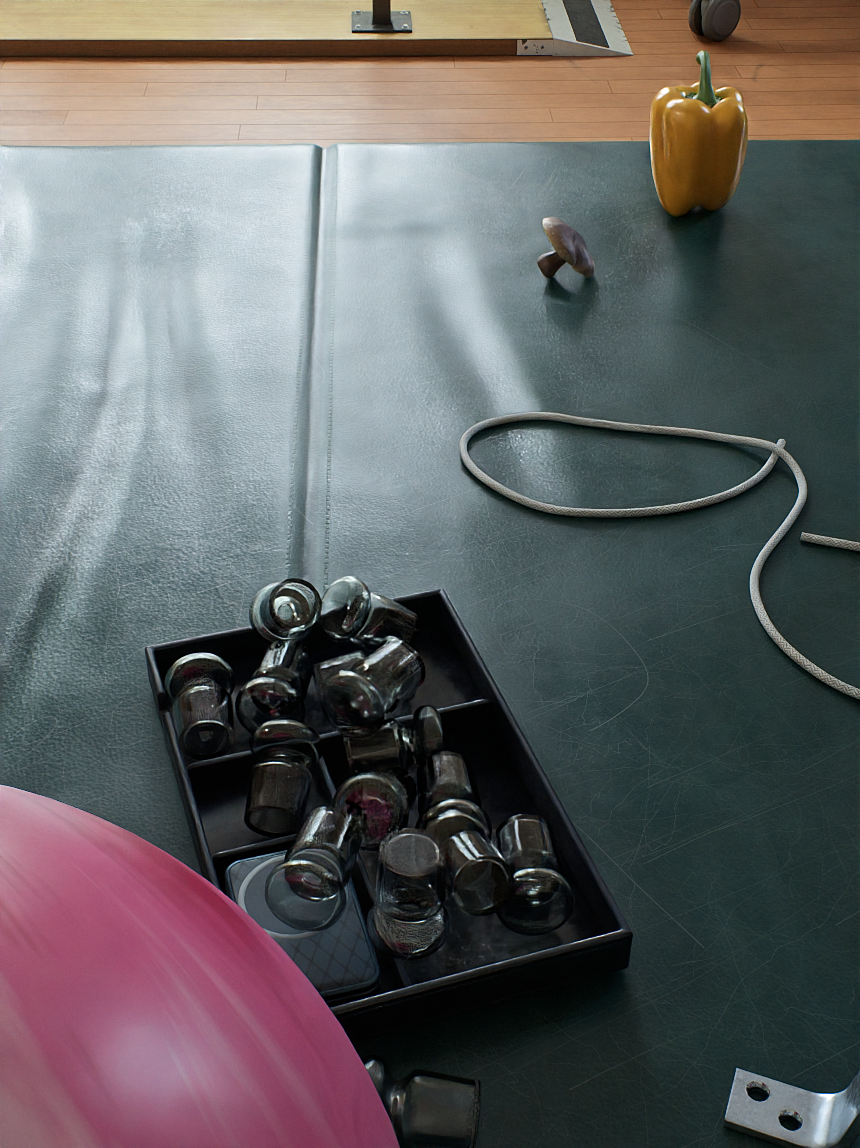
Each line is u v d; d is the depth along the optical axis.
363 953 0.620
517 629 0.830
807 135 2.780
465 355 1.086
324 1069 0.348
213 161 1.360
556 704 0.781
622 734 0.764
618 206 1.286
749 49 3.163
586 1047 0.616
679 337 1.106
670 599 0.854
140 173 1.338
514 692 0.788
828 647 0.821
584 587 0.863
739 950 0.656
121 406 1.024
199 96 2.923
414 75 3.028
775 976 0.645
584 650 0.816
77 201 1.288
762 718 0.774
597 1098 0.597
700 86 1.219
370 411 1.017
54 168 1.345
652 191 1.312
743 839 0.708
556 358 1.080
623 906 0.675
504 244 1.226
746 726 0.769
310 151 1.377
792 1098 0.591
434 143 1.400
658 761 0.748
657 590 0.861
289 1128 0.320
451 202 1.289
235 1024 0.329
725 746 0.757
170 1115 0.298
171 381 1.048
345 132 2.781
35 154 1.370
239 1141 0.306
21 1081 0.284
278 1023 0.343
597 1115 0.591
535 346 1.093
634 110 2.879
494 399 1.036
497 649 0.816
